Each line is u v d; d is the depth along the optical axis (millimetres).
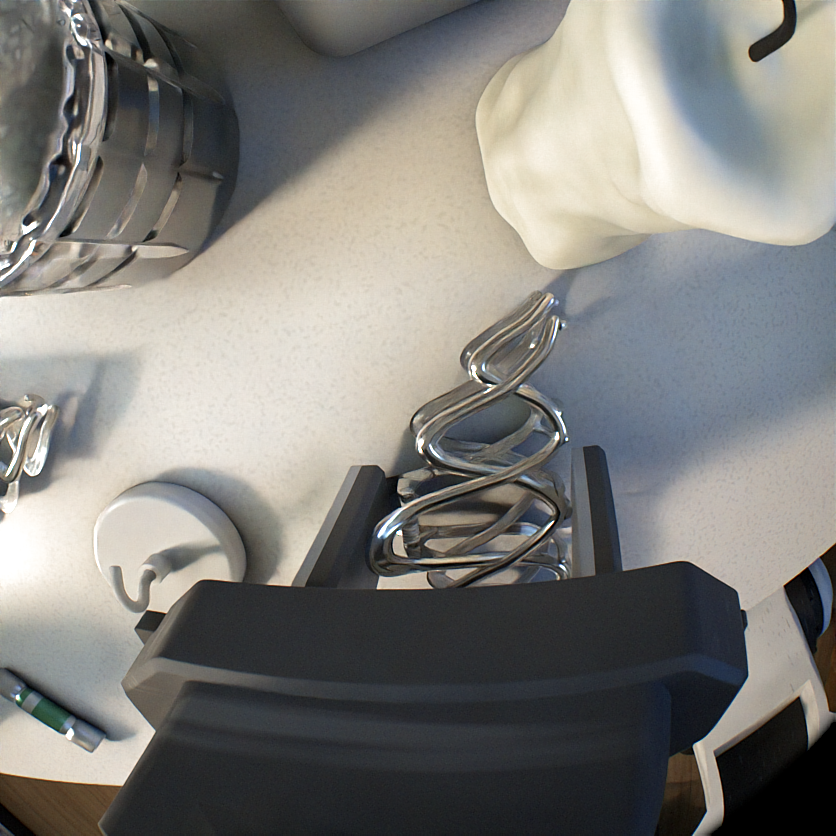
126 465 194
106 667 198
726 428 153
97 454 196
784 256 148
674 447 157
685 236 157
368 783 63
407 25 165
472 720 70
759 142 59
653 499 158
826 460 141
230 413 186
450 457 146
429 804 56
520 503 165
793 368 147
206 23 188
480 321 171
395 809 57
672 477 157
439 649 84
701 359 155
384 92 176
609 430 162
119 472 195
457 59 172
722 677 60
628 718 58
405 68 175
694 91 60
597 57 70
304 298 181
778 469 147
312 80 181
